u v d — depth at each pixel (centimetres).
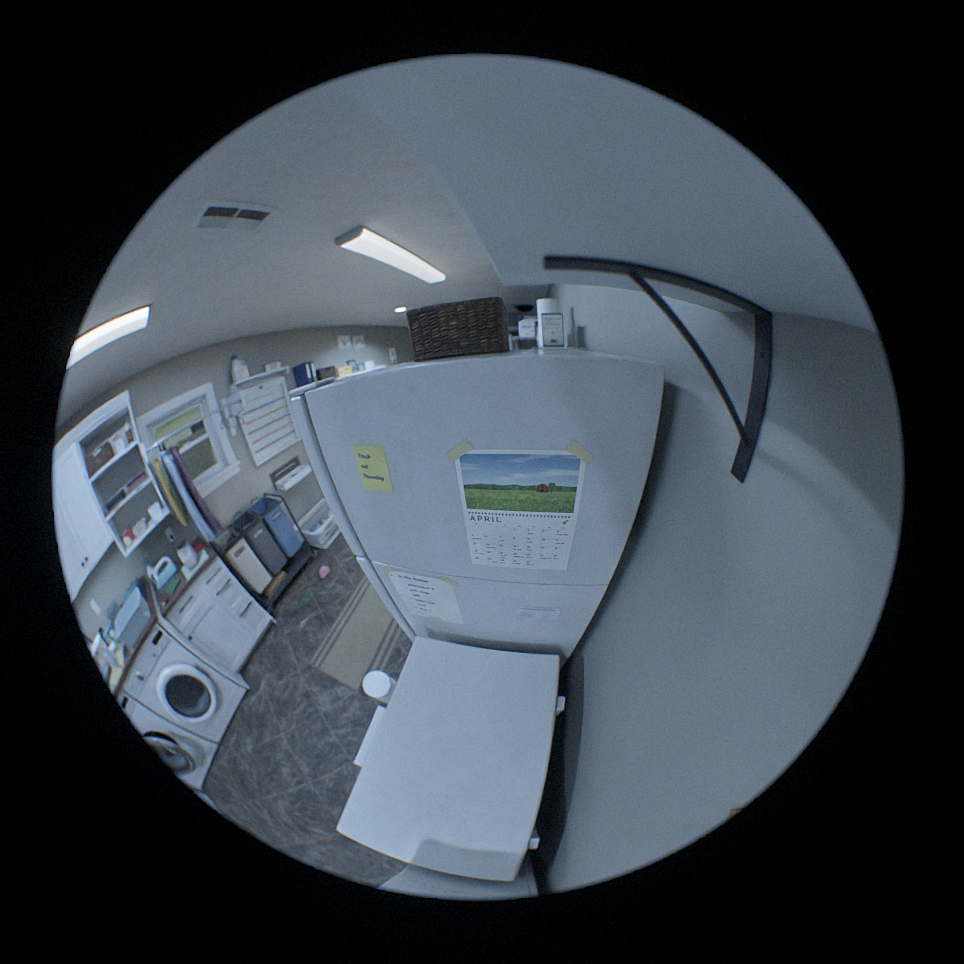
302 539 243.8
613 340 55.3
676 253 6.8
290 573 184.9
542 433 35.0
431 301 260.6
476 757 35.7
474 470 40.7
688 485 26.9
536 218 6.9
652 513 38.6
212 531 100.2
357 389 37.4
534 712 46.9
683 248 5.9
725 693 8.8
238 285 59.8
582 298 81.7
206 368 110.2
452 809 19.7
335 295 149.3
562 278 16.8
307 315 174.1
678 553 27.9
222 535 134.9
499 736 41.3
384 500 49.1
